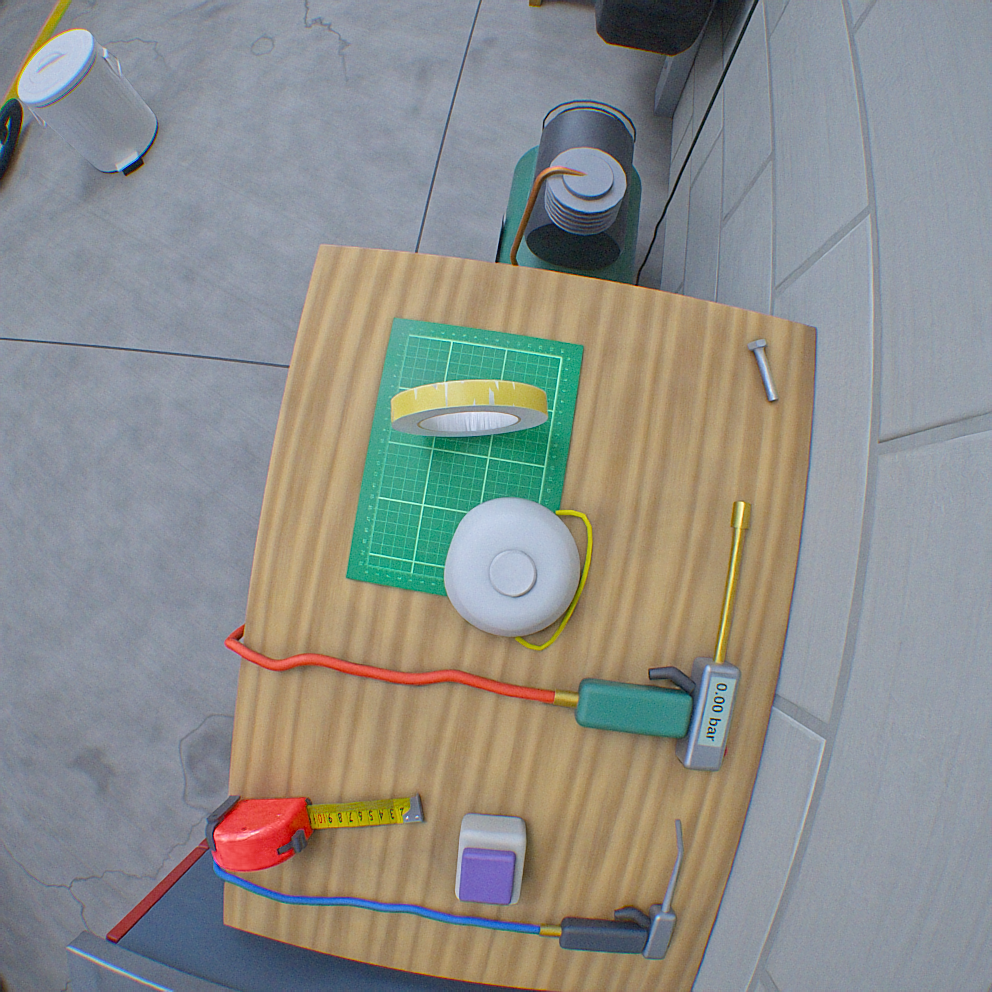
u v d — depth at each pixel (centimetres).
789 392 51.5
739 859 47.8
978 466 28.6
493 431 49.7
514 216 104.1
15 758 128.0
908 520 35.2
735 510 48.4
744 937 42.0
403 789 49.4
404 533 50.9
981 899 20.2
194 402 134.2
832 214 50.1
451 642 50.4
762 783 48.0
